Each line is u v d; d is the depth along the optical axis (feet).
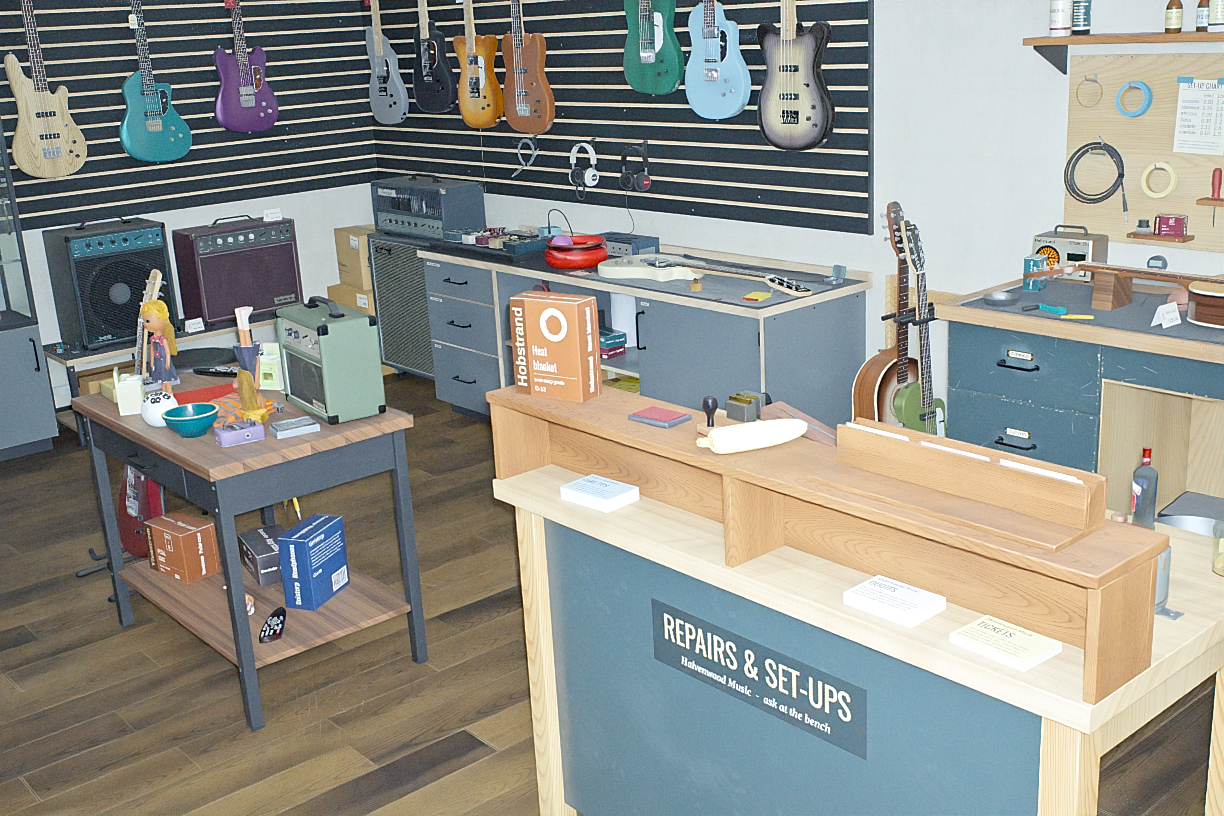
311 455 11.510
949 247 15.095
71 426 20.344
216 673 12.703
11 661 13.192
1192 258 12.951
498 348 19.080
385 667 12.633
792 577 7.194
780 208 16.914
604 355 17.771
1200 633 6.329
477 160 21.707
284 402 12.634
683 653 8.120
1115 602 5.686
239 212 22.662
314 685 12.362
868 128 15.502
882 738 6.980
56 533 16.593
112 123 20.978
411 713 11.760
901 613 6.561
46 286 20.785
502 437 8.912
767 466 7.094
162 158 21.147
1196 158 12.645
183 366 16.466
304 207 23.442
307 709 11.931
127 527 15.061
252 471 11.166
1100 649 5.674
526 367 8.637
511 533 15.762
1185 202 12.824
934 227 15.190
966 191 14.752
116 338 20.325
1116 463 12.315
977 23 14.170
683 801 8.473
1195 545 7.313
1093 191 13.531
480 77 20.430
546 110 19.386
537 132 19.668
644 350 16.575
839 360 15.956
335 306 11.749
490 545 15.436
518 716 11.607
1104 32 13.113
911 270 15.577
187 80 21.594
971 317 12.566
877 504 6.472
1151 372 11.433
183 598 12.921
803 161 16.383
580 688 9.093
